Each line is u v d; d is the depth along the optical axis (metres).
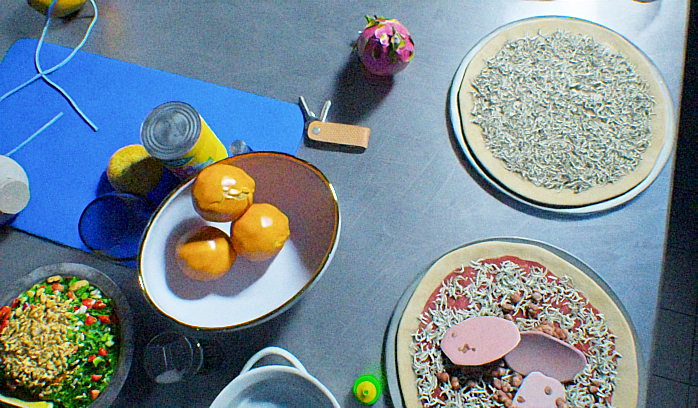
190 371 0.487
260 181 0.604
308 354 0.581
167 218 0.571
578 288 0.571
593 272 0.575
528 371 0.540
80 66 0.726
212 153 0.606
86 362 0.554
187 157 0.566
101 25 0.751
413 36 0.703
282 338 0.589
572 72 0.653
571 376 0.532
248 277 0.589
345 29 0.715
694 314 1.417
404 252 0.609
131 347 0.565
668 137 0.620
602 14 0.692
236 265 0.595
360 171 0.646
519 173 0.619
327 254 0.517
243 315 0.556
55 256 0.642
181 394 0.577
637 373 0.540
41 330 0.547
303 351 0.582
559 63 0.657
